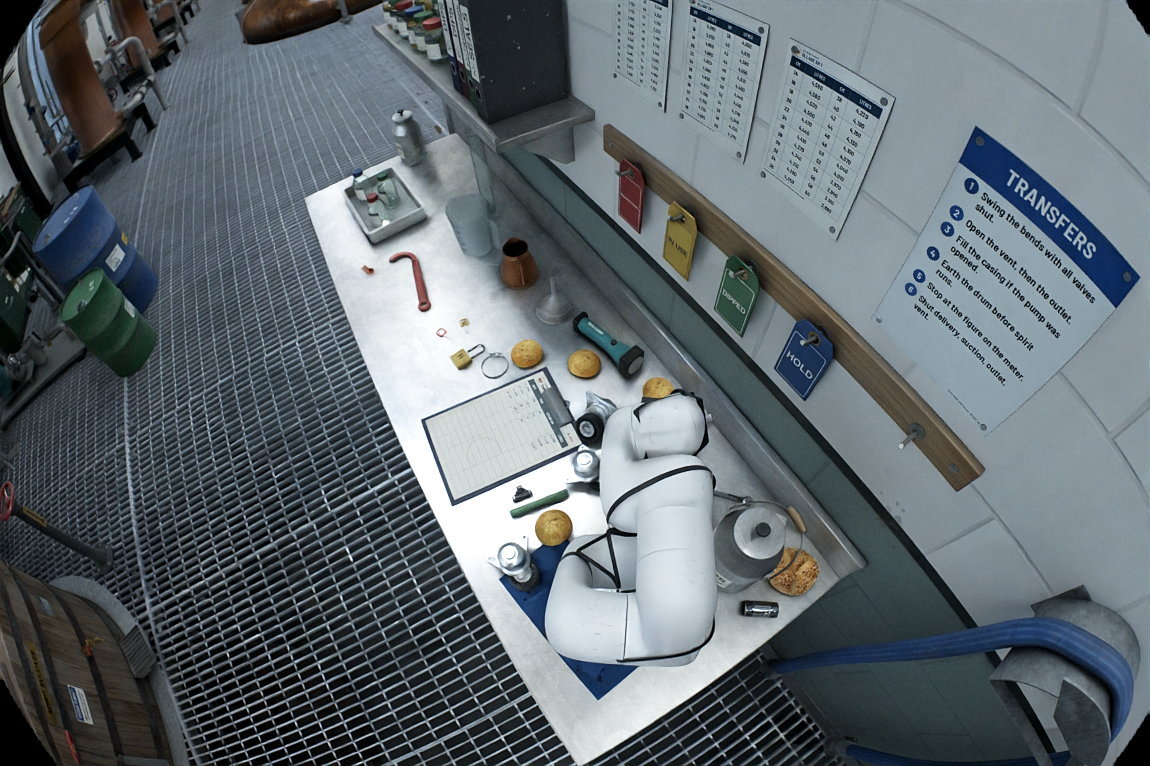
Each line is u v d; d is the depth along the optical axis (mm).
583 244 1306
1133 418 311
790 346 743
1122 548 344
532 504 1026
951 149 402
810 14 453
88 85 3058
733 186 729
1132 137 213
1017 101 310
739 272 748
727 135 676
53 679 874
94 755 806
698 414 612
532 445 1111
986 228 405
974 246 428
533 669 866
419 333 1296
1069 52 231
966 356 495
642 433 609
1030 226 358
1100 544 378
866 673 1024
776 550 754
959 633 559
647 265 1096
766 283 751
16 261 2886
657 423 599
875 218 533
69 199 2116
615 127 924
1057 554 448
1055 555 451
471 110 976
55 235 1906
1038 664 386
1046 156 311
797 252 681
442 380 1216
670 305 1093
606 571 581
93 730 935
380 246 1487
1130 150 222
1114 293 296
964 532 600
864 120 472
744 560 781
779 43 513
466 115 956
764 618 897
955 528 615
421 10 1109
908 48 380
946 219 444
